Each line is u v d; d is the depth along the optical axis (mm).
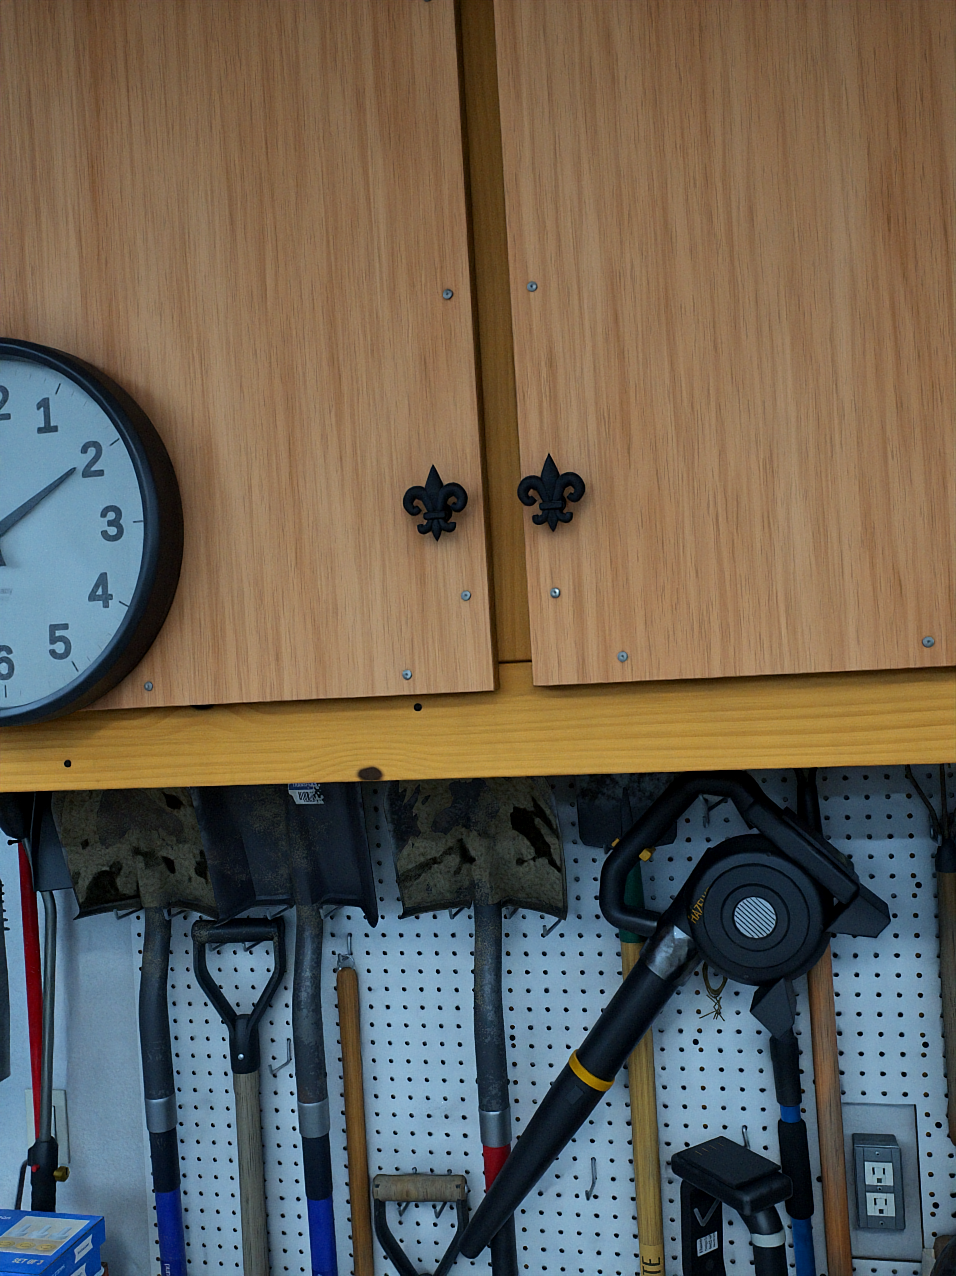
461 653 934
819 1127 1465
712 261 886
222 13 974
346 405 954
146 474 946
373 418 949
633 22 897
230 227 975
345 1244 1652
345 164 951
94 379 958
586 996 1570
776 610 878
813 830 1400
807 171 869
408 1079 1632
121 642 954
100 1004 1763
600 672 909
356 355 951
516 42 918
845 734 894
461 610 934
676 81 890
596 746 938
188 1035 1703
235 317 975
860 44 860
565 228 911
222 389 978
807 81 869
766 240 877
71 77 1006
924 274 852
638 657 902
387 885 1631
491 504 958
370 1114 1641
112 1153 1762
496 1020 1500
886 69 856
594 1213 1571
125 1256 1759
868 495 862
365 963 1640
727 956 1359
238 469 976
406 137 939
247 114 970
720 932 1360
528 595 922
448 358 934
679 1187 1545
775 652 879
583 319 909
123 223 997
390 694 948
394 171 942
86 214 1005
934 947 1469
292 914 1664
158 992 1614
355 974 1627
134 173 994
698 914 1376
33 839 1624
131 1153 1755
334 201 954
